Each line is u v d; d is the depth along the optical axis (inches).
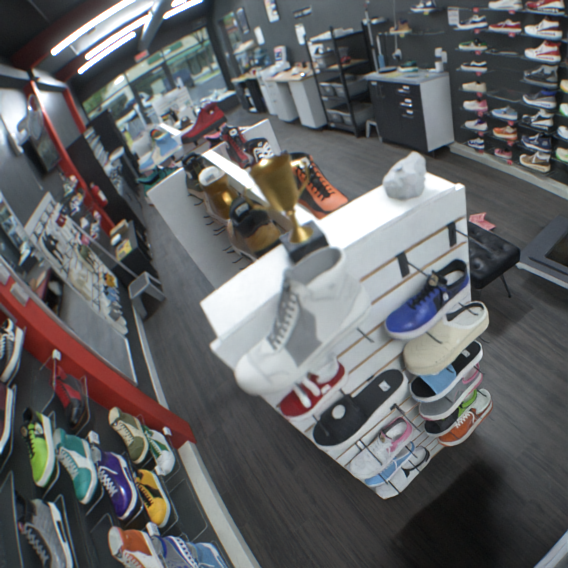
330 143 152.91
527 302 91.20
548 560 57.08
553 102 87.35
